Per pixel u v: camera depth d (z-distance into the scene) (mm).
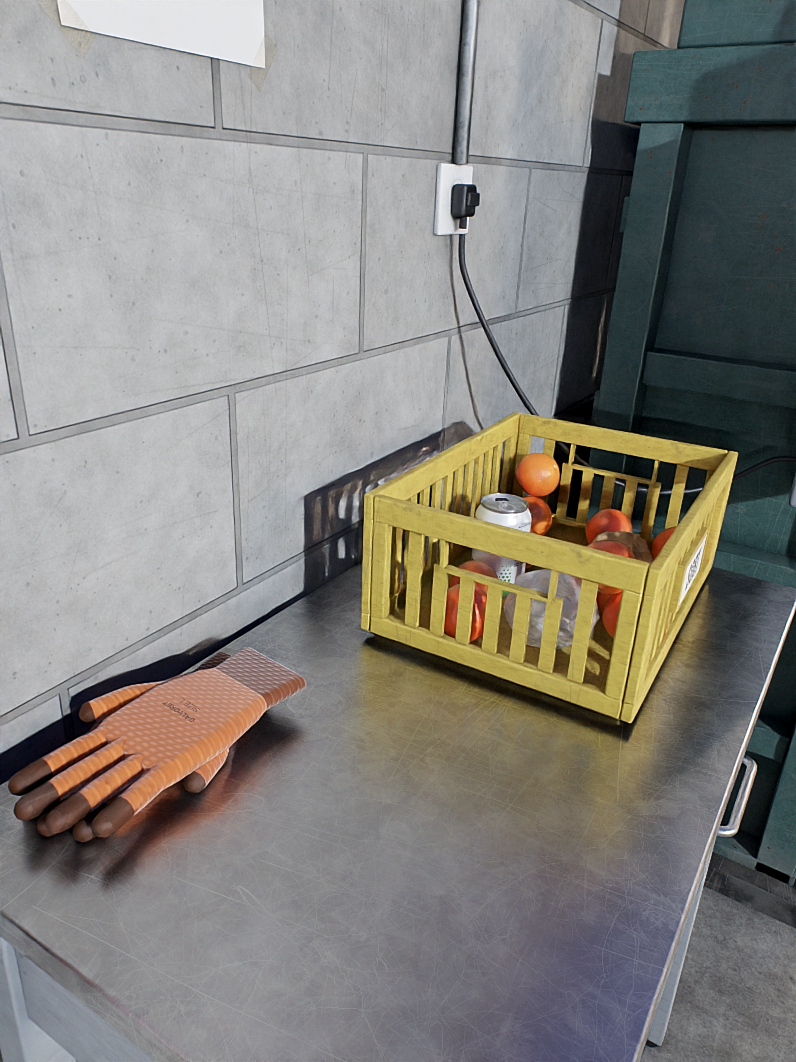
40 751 695
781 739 1519
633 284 1378
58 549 657
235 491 826
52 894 549
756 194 1297
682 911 559
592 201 1473
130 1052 563
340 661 824
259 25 698
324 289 867
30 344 590
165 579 771
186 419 742
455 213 1028
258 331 795
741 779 1648
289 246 802
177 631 805
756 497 1449
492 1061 458
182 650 818
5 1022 661
